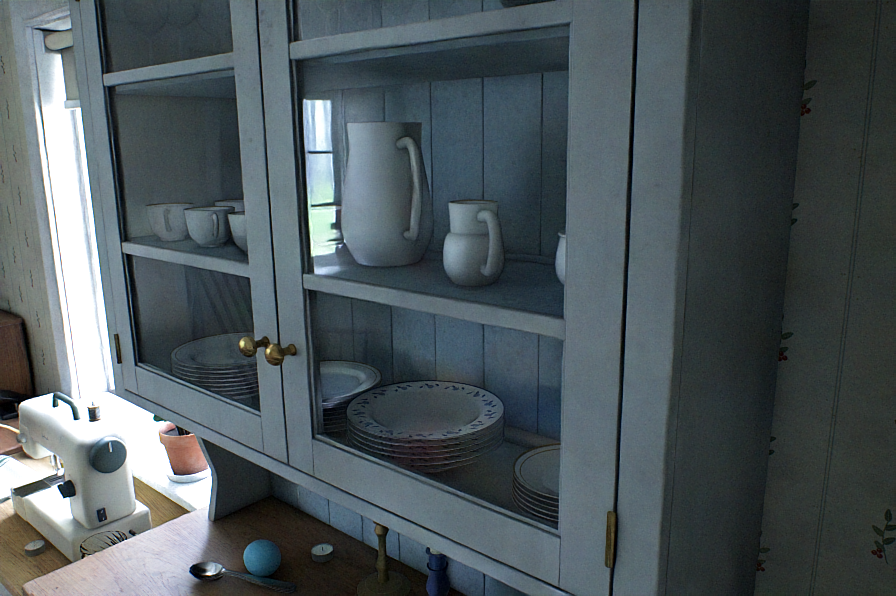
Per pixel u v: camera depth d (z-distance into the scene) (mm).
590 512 596
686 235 512
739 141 572
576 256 560
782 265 720
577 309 568
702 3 482
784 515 803
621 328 546
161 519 1601
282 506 1416
